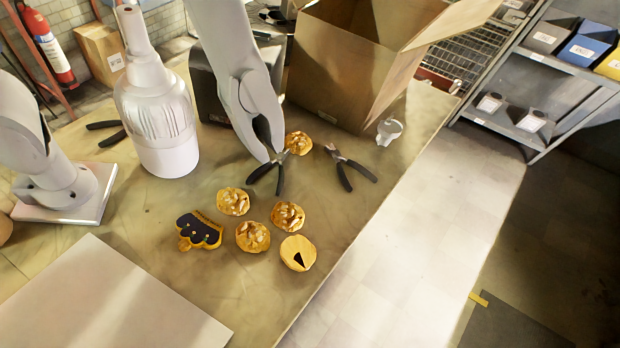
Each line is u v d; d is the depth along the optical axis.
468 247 1.569
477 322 1.363
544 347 1.328
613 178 1.911
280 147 0.382
